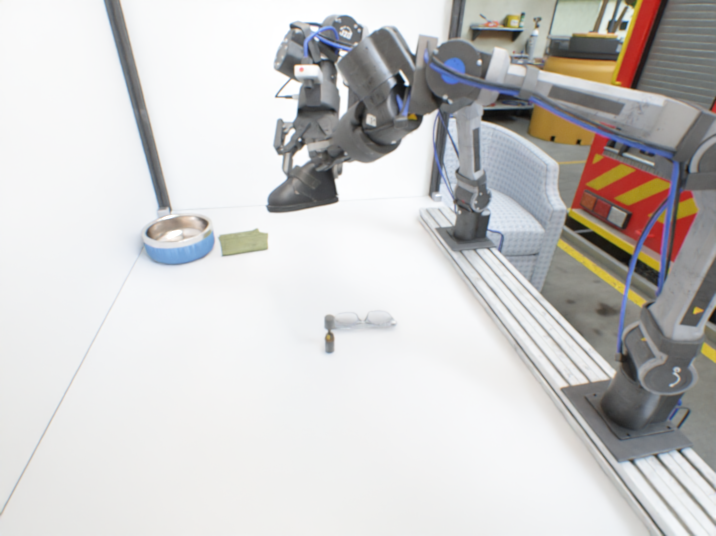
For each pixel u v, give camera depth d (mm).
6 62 576
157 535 479
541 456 582
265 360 727
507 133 2257
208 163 1211
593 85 382
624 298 599
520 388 690
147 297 876
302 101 656
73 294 701
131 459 559
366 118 461
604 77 4638
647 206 2340
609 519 511
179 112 1121
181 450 573
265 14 1044
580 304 2161
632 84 2391
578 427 609
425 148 1337
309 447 583
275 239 1121
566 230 2811
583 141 5032
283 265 1005
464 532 492
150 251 971
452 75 388
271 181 1283
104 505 506
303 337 782
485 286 884
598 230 2593
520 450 589
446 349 766
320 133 658
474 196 965
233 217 1233
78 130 768
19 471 532
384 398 662
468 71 390
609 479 556
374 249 1090
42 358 601
